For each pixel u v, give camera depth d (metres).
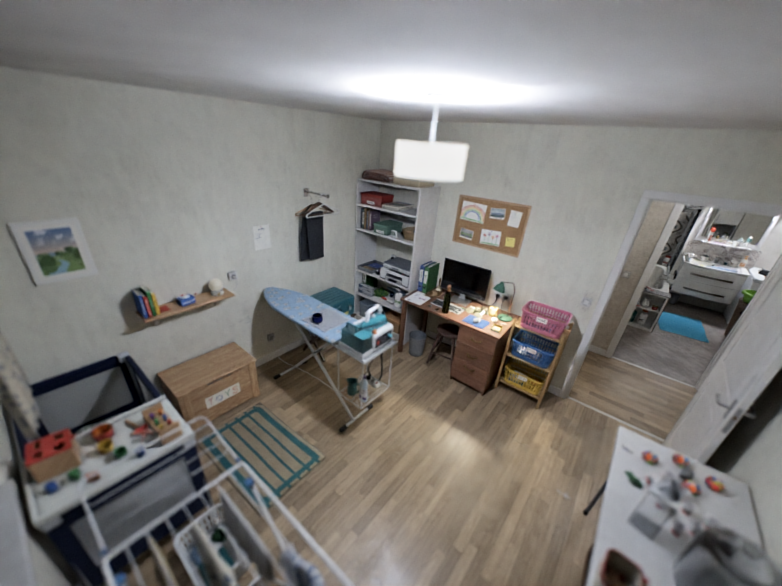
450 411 3.109
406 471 2.514
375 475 2.467
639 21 0.541
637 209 2.502
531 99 1.444
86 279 2.149
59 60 1.303
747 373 1.891
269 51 0.918
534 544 2.105
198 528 1.247
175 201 2.396
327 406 3.067
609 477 1.722
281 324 3.593
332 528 2.114
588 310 2.962
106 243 2.167
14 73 1.649
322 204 3.129
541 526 2.209
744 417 2.084
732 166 2.130
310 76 1.263
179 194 2.401
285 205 3.125
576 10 0.516
